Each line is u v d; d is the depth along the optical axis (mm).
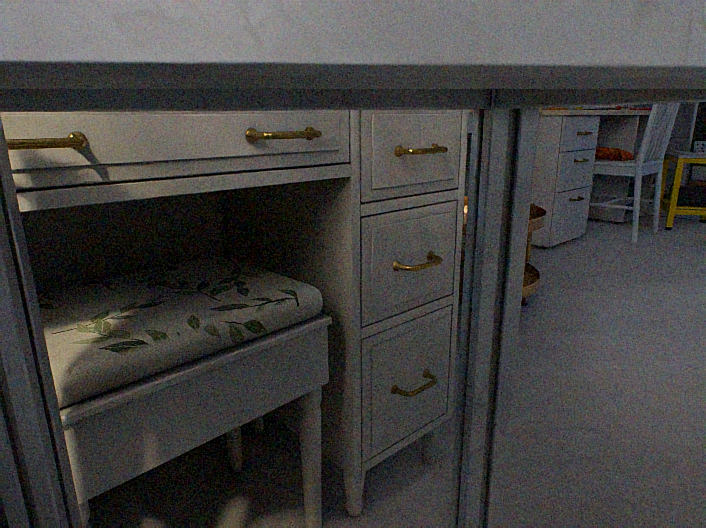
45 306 674
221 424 660
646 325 1756
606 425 1191
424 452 1059
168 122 528
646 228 3262
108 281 776
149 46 67
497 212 410
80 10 65
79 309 662
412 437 957
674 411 1245
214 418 651
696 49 79
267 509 944
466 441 478
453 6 71
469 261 448
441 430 1177
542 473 1033
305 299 724
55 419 433
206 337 617
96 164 490
